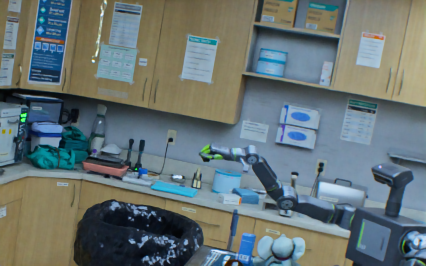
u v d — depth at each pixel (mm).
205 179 5303
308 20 4657
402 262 2899
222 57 4823
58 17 5037
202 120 5265
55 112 5364
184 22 4871
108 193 4925
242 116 5166
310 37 4910
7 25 4683
